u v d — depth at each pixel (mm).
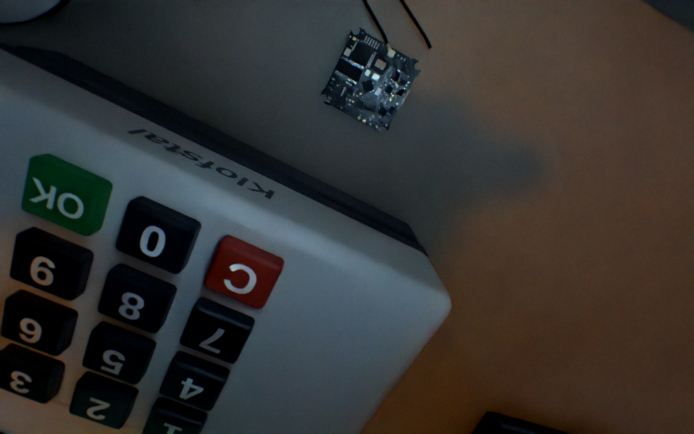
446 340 171
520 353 175
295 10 120
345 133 135
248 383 95
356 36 119
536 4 120
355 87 125
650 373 181
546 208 147
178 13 119
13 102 69
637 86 130
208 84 128
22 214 77
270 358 92
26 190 70
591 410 190
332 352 91
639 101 131
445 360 176
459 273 158
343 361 92
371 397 97
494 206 146
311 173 141
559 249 154
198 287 84
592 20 121
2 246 79
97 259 81
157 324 83
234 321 83
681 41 124
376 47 120
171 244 75
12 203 76
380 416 190
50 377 88
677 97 131
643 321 169
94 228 75
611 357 177
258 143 136
